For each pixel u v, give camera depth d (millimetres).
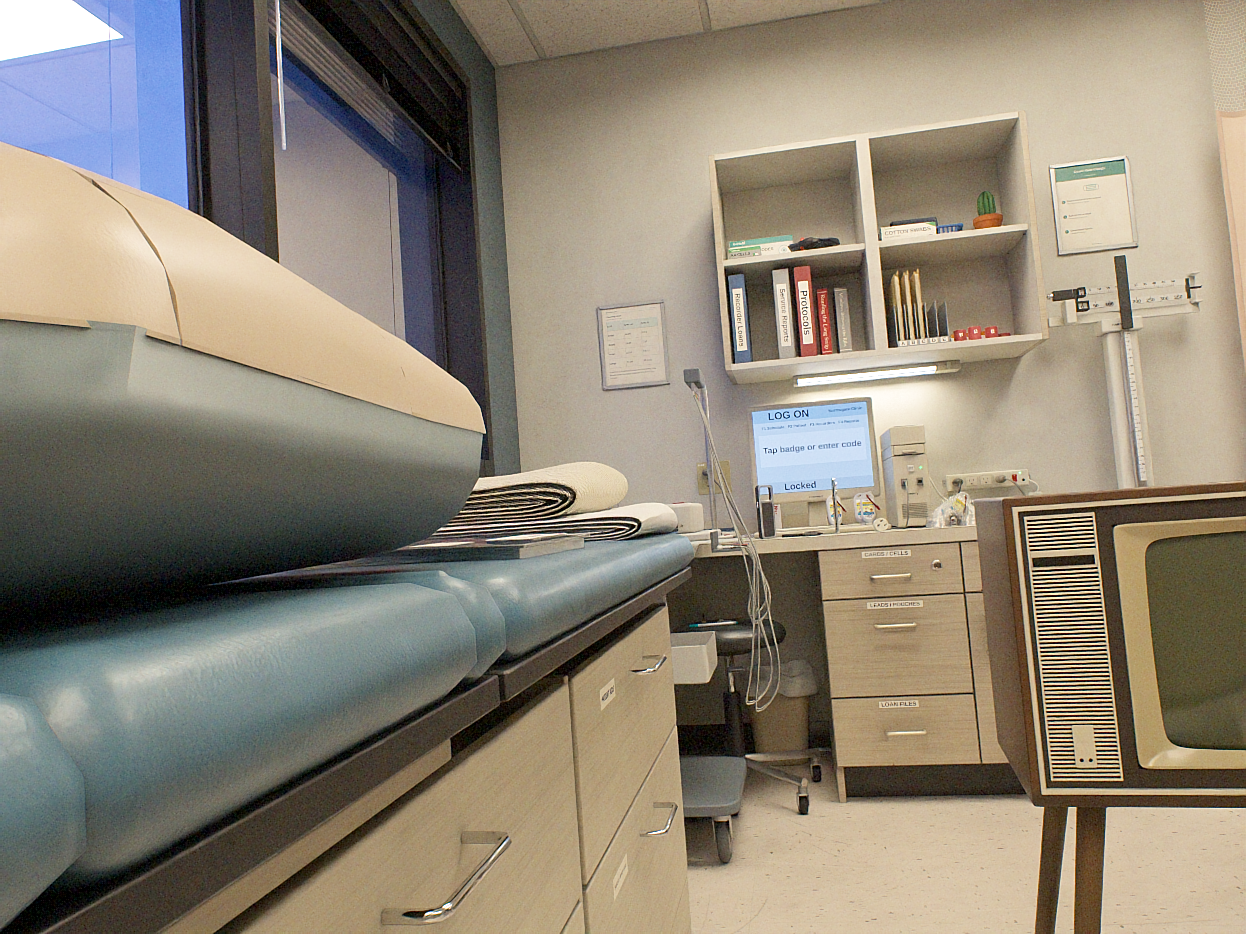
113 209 309
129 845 260
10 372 261
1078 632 1316
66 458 275
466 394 744
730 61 3359
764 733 3016
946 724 2533
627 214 3398
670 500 3309
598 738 1015
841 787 2595
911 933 1783
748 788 2794
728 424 3286
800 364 2932
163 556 373
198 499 352
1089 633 1318
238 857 317
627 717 1186
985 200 2985
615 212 3407
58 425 272
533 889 744
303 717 342
